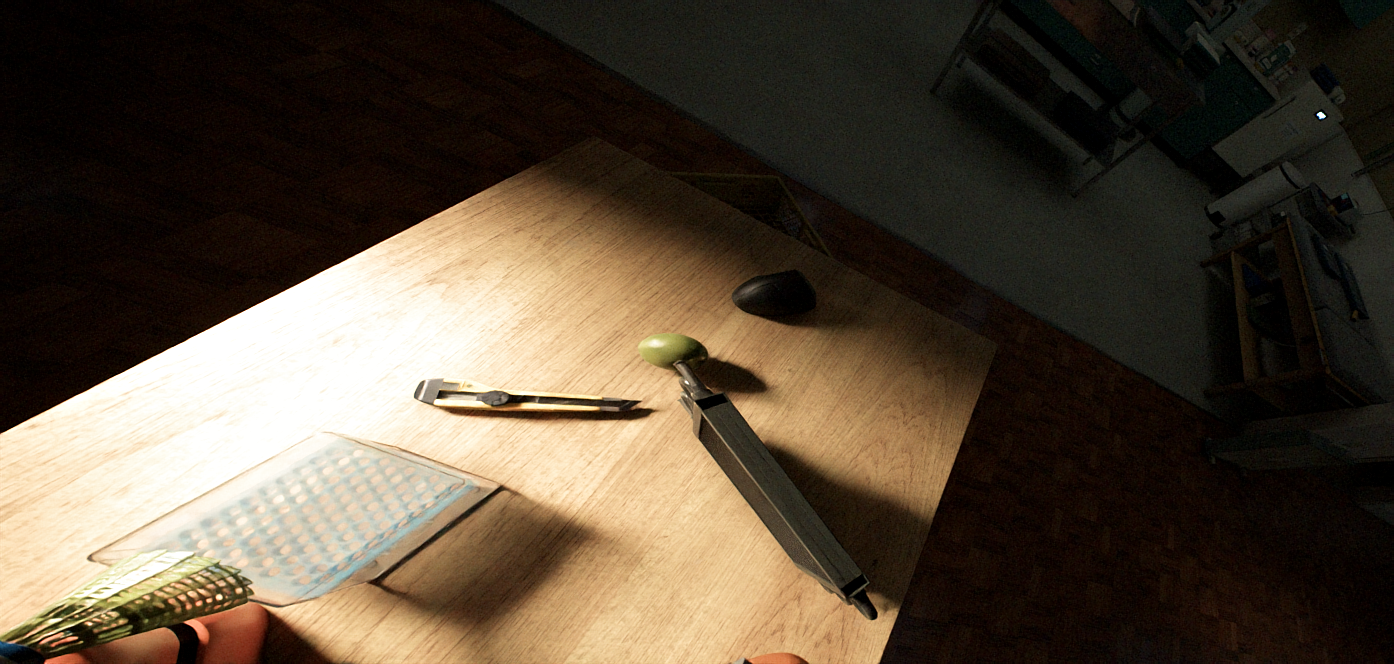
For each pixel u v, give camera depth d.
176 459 0.316
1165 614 1.802
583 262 0.506
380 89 1.091
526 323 0.455
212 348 0.344
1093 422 2.045
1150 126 3.947
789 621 0.474
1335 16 3.335
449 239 0.449
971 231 2.128
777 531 0.450
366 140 1.036
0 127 0.773
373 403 0.377
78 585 0.280
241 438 0.334
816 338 0.626
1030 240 2.371
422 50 1.175
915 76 2.410
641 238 0.552
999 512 1.568
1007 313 2.027
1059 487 1.769
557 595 0.390
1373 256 3.042
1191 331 2.975
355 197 0.986
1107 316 2.480
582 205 0.530
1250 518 2.436
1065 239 2.572
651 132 1.435
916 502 0.608
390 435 0.375
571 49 1.399
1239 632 2.004
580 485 0.427
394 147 1.059
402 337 0.403
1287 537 2.568
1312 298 2.489
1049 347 2.092
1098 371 2.225
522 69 1.295
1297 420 2.518
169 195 0.844
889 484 0.597
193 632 0.271
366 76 1.086
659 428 0.481
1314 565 2.605
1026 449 1.756
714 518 0.475
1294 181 3.617
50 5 0.860
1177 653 1.752
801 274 0.585
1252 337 2.834
